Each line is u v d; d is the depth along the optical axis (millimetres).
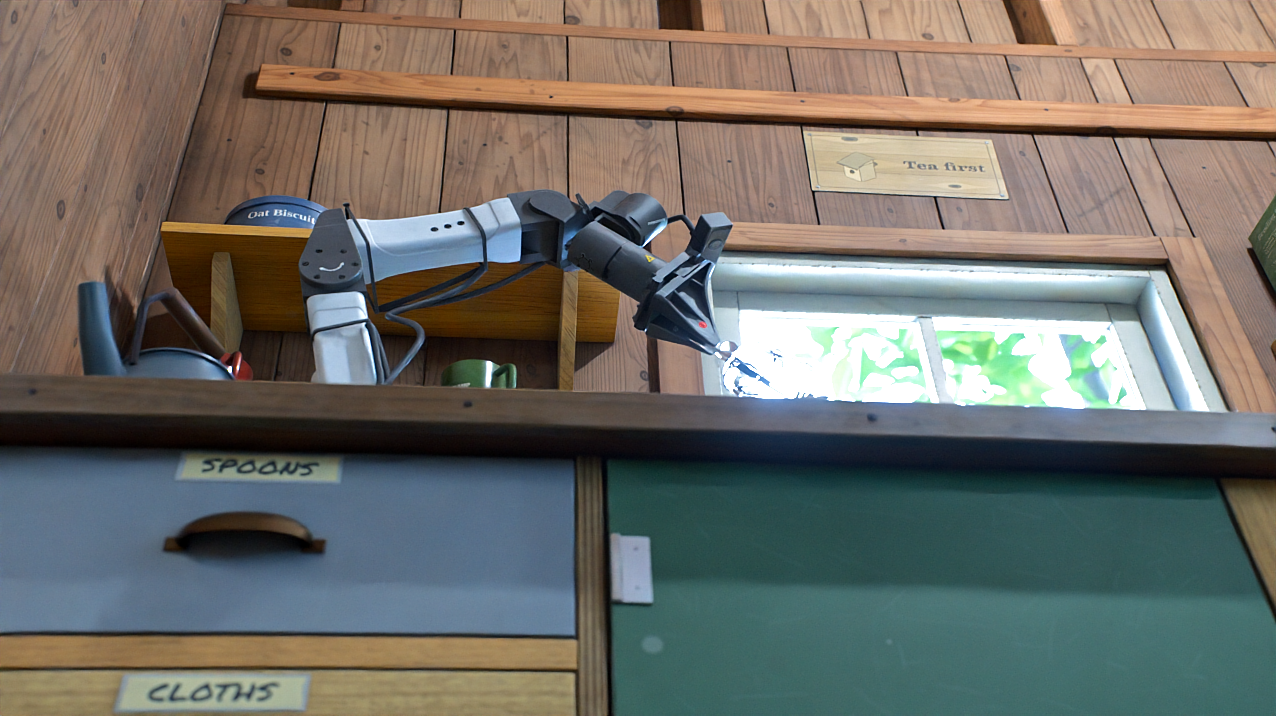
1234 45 2805
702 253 1623
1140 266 2193
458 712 946
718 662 985
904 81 2490
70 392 1061
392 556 1028
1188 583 1067
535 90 2356
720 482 1097
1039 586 1053
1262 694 1006
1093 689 997
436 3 2705
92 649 960
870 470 1118
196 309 1912
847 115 2376
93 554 1011
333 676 957
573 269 1635
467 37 2477
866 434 1095
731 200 2228
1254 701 1002
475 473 1087
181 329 1940
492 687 960
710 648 993
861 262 2152
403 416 1070
